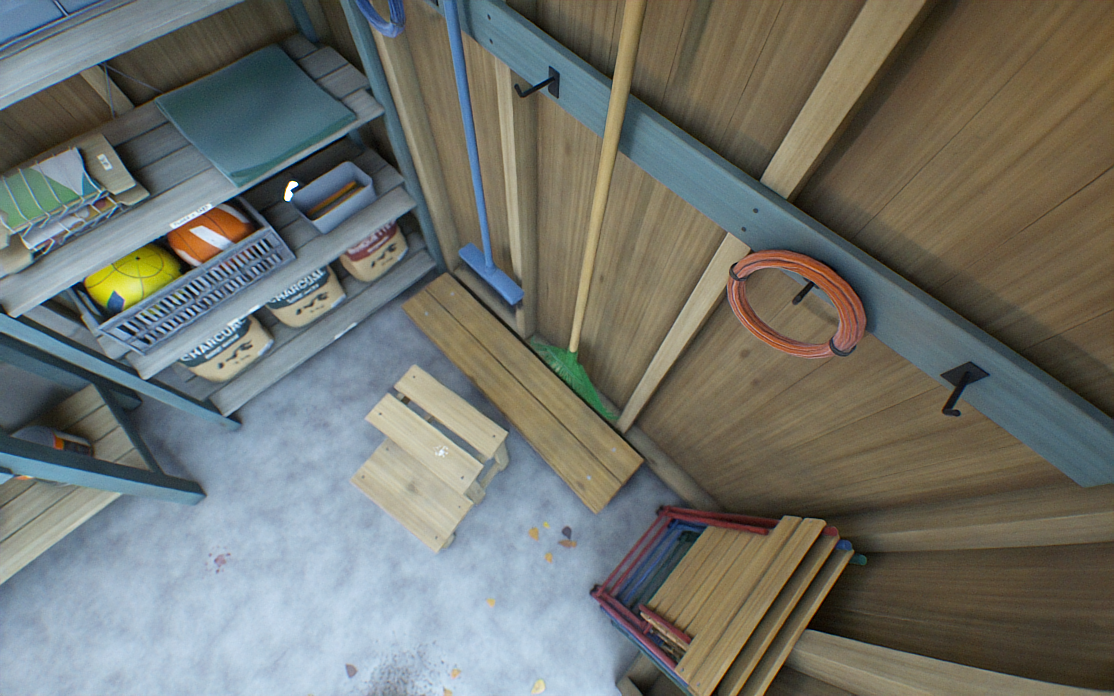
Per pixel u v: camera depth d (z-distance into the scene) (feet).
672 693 4.447
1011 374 1.831
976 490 2.714
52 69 2.853
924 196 1.932
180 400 5.173
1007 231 1.808
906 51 1.684
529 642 5.290
